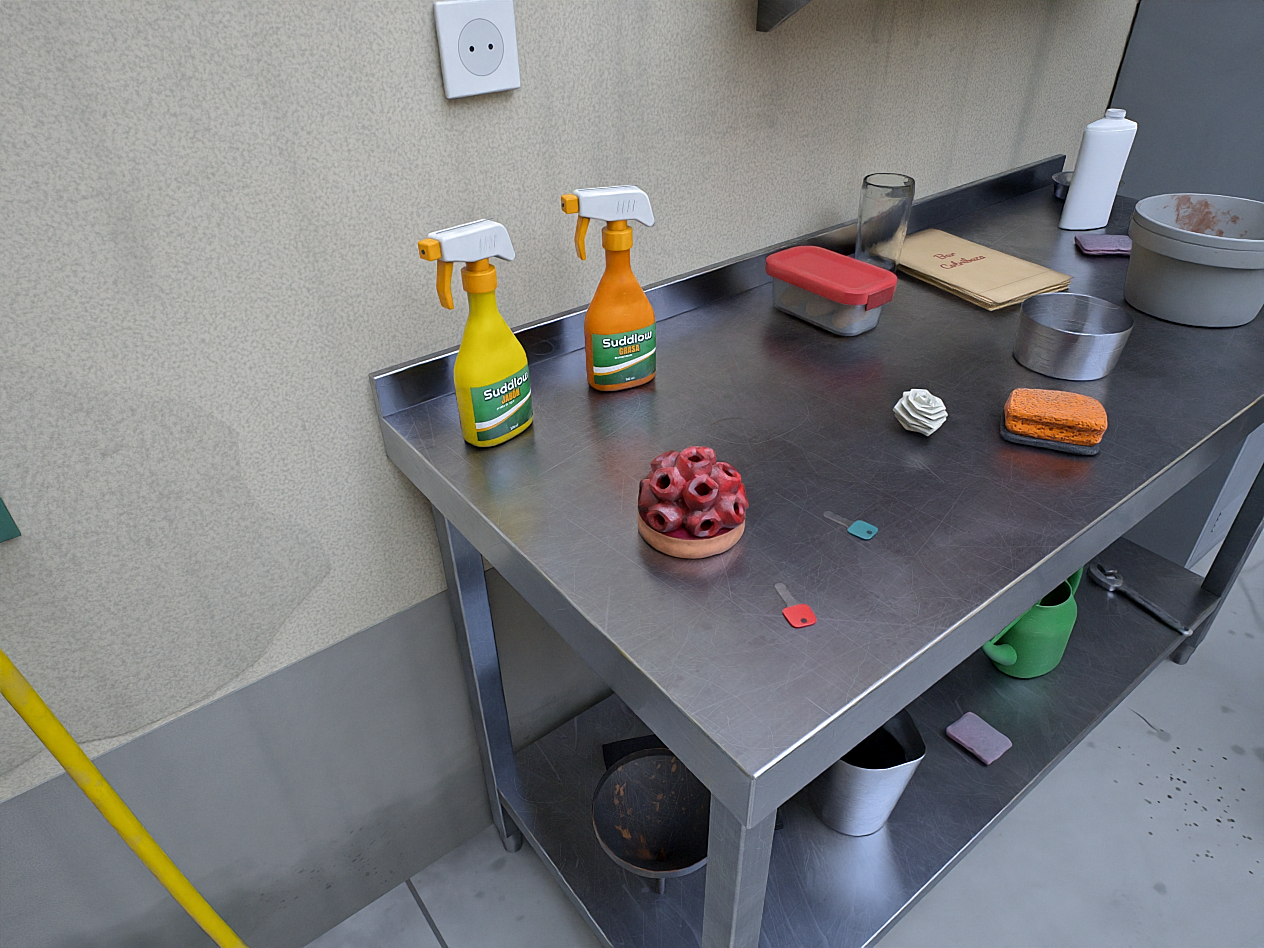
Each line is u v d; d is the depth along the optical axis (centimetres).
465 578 102.6
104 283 71.5
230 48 69.4
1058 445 82.5
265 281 79.6
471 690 116.1
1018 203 149.0
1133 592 157.1
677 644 62.6
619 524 74.8
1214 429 85.7
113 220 69.8
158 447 80.0
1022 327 96.8
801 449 84.3
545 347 100.9
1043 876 133.7
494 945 126.7
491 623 109.2
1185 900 130.0
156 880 103.8
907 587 67.2
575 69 89.6
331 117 76.7
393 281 87.7
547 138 91.2
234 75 70.5
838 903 110.9
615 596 67.1
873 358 100.5
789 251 112.3
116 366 75.0
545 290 100.2
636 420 89.7
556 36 86.6
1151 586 159.9
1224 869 134.0
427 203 86.1
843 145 121.1
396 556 104.5
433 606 111.8
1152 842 138.0
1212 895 130.6
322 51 73.8
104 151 67.3
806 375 97.3
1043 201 149.7
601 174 97.6
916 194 137.3
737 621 64.4
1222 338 102.8
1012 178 148.6
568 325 101.6
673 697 58.5
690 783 108.1
